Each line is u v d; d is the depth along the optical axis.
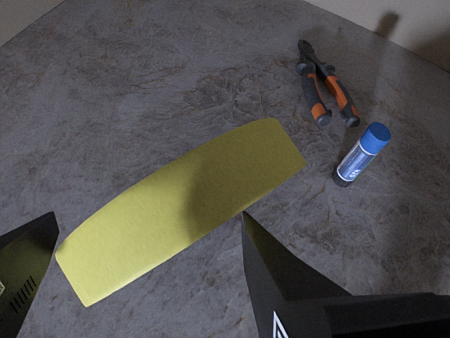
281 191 0.363
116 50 0.439
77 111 0.374
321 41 0.533
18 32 0.430
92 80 0.403
